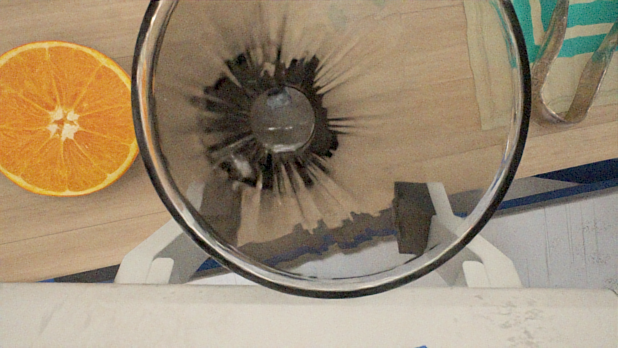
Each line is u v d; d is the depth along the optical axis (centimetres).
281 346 9.6
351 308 10.2
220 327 9.9
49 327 9.8
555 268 33.1
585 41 28.1
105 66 21.2
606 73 28.6
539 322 10.0
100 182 21.7
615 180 37.4
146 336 9.7
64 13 23.5
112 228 24.9
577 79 28.3
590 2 28.0
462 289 10.8
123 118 21.6
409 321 10.0
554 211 32.6
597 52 27.9
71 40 23.7
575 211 32.9
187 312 10.1
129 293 10.5
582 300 10.5
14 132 20.8
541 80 26.1
